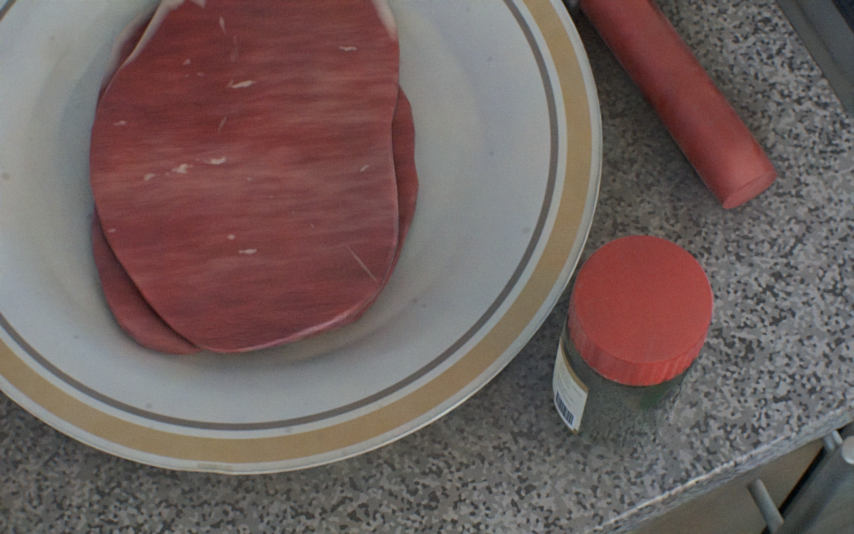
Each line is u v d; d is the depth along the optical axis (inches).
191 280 23.92
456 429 23.92
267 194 24.37
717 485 24.51
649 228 25.10
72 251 24.64
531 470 23.69
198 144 24.72
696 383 24.17
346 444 22.90
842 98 27.24
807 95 25.97
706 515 33.24
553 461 23.73
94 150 24.66
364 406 23.16
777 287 24.73
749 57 26.22
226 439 22.95
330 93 25.02
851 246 24.98
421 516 23.44
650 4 25.45
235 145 24.70
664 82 24.93
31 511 23.45
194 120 24.90
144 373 23.53
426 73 25.76
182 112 24.95
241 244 24.05
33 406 23.10
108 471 23.68
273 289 23.82
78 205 24.93
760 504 32.16
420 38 25.96
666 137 25.68
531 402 24.07
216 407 23.22
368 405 23.16
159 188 24.39
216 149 24.66
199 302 23.83
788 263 24.88
